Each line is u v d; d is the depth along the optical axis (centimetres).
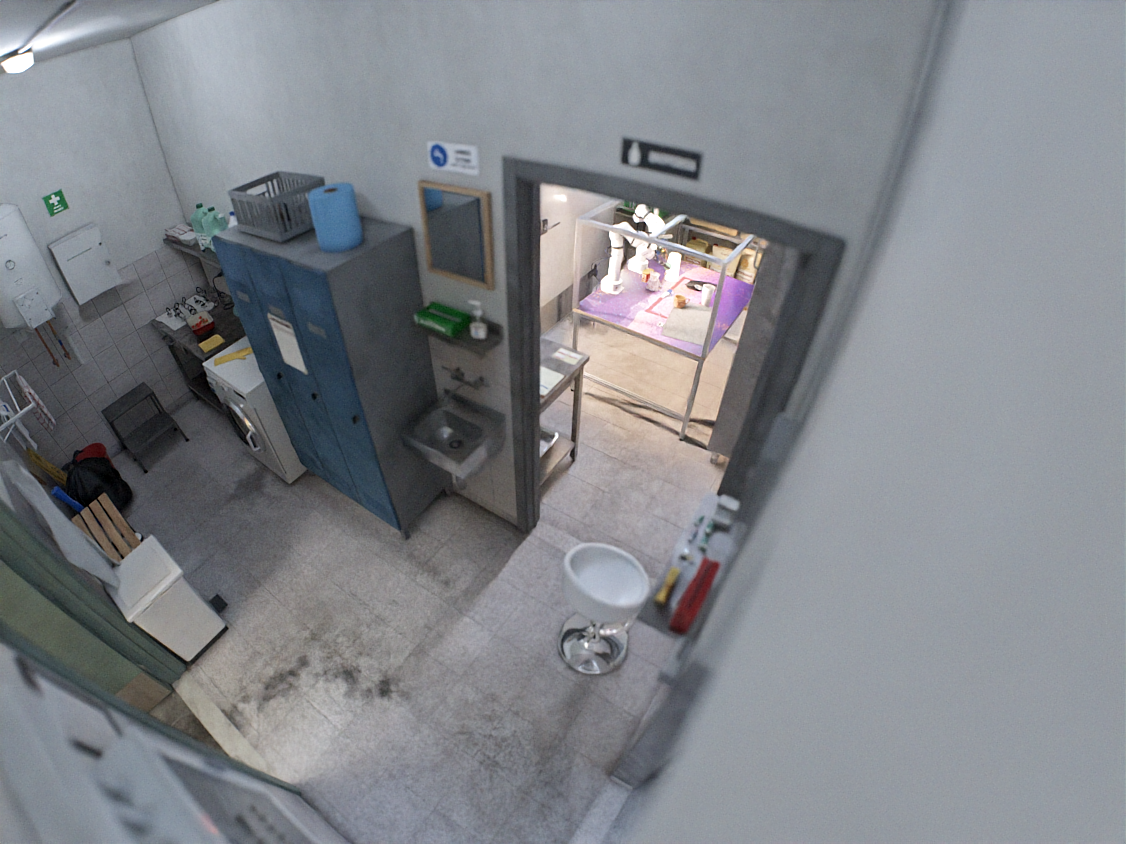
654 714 140.0
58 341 273.0
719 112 120.5
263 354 261.9
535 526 320.2
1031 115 13.5
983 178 19.0
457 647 263.7
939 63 37.1
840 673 15.3
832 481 36.4
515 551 307.9
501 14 131.3
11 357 256.7
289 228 203.4
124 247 302.1
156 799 66.5
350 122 191.1
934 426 16.8
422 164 186.5
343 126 194.5
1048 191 11.1
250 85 207.0
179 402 395.7
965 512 11.3
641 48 119.4
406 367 247.9
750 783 18.1
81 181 254.4
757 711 24.2
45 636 158.9
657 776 209.3
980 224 18.0
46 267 238.1
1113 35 7.6
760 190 128.3
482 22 135.9
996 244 15.2
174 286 351.1
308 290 194.2
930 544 12.9
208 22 192.5
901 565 14.6
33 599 150.6
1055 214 10.4
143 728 112.4
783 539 51.9
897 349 29.8
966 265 18.8
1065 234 9.6
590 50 126.7
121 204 286.3
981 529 10.0
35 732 50.8
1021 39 15.8
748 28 102.3
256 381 286.4
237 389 282.7
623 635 268.4
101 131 250.3
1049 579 6.6
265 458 336.8
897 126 98.0
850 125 104.3
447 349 251.1
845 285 130.7
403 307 228.3
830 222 122.6
